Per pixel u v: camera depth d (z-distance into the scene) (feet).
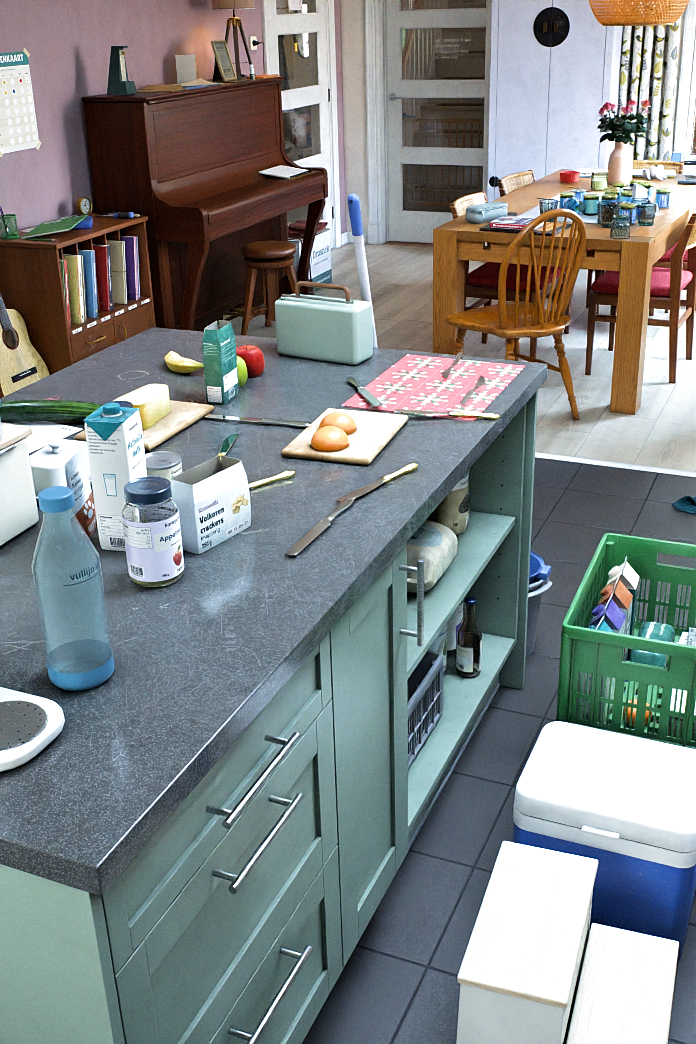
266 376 8.692
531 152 24.700
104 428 5.674
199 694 4.712
